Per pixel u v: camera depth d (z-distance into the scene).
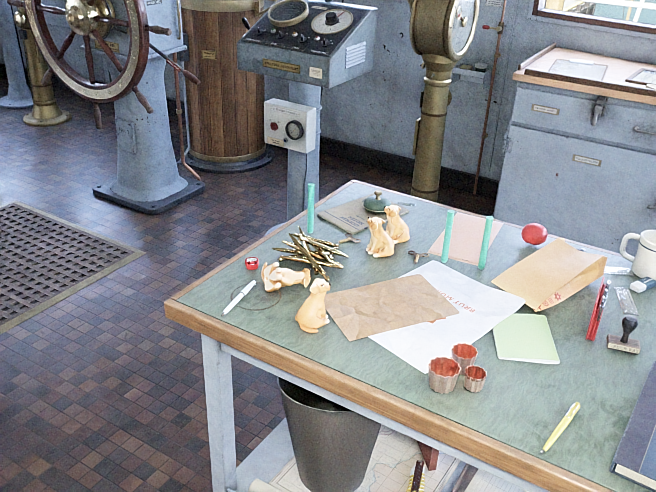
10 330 2.588
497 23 3.435
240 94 3.855
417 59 3.753
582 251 1.538
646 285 1.393
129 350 2.507
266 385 2.363
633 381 1.140
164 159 3.586
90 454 2.057
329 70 2.600
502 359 1.179
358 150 4.188
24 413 2.200
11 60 4.853
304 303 1.235
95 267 2.997
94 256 3.102
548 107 2.787
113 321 2.663
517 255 1.511
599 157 2.761
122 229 3.343
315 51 2.627
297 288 1.358
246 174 4.007
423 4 2.789
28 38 4.418
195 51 3.737
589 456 0.986
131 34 2.898
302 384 1.266
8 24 4.742
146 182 3.551
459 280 1.405
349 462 1.524
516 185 3.008
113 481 1.970
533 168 2.932
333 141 4.263
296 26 2.771
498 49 3.454
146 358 2.470
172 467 2.024
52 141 4.371
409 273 1.422
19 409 2.216
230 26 3.648
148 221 3.429
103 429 2.150
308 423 1.465
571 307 1.333
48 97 4.630
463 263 1.471
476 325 1.263
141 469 2.013
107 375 2.379
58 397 2.272
